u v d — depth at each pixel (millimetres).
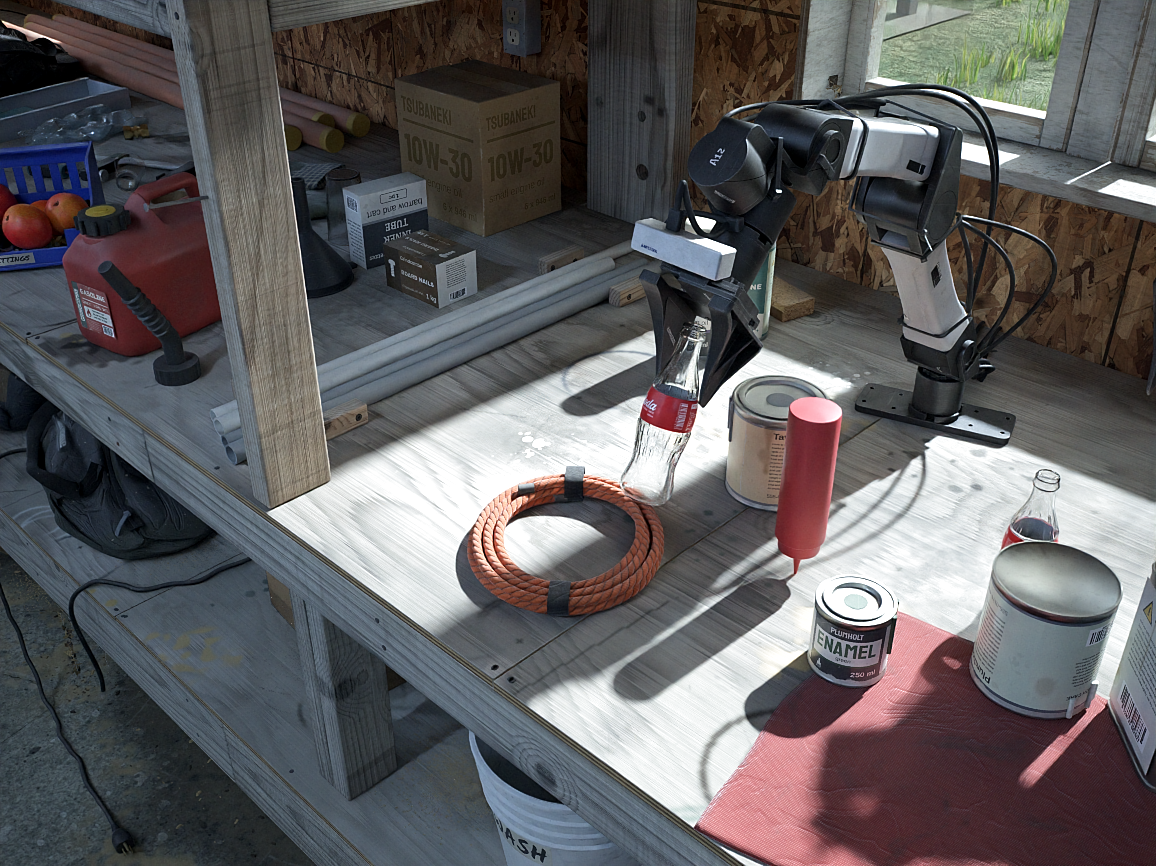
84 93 2874
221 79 1126
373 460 1464
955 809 990
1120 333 1642
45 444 2262
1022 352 1708
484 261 2000
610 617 1206
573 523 1347
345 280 1901
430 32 2448
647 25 1954
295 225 1249
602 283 1856
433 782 1715
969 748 1049
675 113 2001
